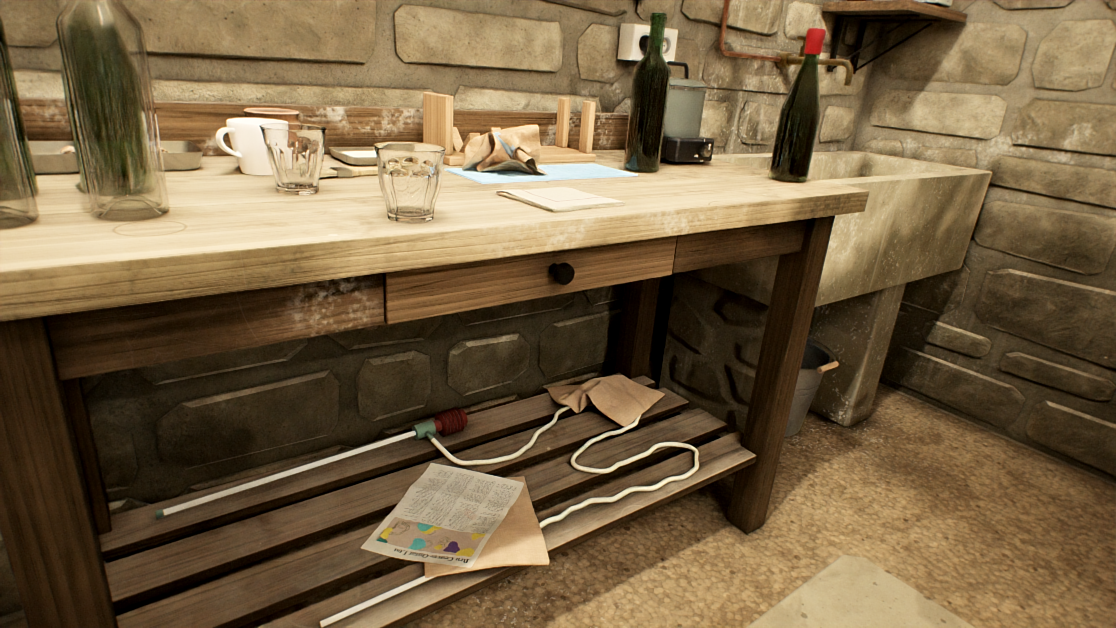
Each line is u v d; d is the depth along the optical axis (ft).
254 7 3.697
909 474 6.271
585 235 2.966
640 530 5.214
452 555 3.717
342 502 4.154
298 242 2.211
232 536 3.797
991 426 7.233
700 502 5.615
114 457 4.066
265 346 4.402
